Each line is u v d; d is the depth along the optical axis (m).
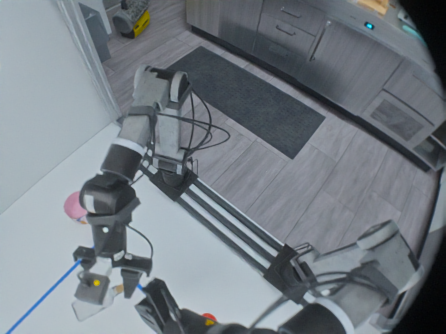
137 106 0.394
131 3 2.313
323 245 1.421
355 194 1.586
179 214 0.767
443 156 1.477
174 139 0.599
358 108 1.703
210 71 2.228
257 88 2.105
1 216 0.765
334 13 1.399
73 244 0.721
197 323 0.249
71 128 0.820
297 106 1.993
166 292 0.279
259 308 0.625
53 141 0.789
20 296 0.637
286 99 2.035
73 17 0.551
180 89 0.436
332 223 1.490
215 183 1.650
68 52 0.639
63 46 0.616
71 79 0.702
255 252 0.703
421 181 1.617
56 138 0.792
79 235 0.735
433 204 1.508
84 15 0.982
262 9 1.775
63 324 0.604
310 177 1.661
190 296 0.646
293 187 1.625
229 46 2.370
